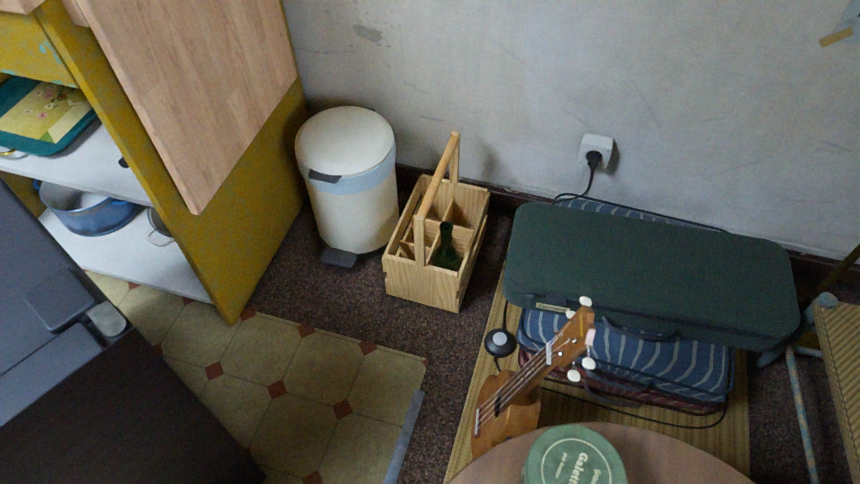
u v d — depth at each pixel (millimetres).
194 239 1193
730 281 1173
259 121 1251
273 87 1275
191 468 958
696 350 1188
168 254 1480
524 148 1468
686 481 783
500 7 1186
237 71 1127
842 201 1311
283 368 1369
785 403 1309
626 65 1204
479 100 1390
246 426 1286
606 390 1280
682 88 1208
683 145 1319
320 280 1521
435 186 1264
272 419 1295
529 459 727
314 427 1283
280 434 1274
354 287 1507
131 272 1447
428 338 1415
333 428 1281
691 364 1171
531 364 935
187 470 951
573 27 1173
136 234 1521
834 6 1001
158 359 746
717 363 1175
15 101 1352
